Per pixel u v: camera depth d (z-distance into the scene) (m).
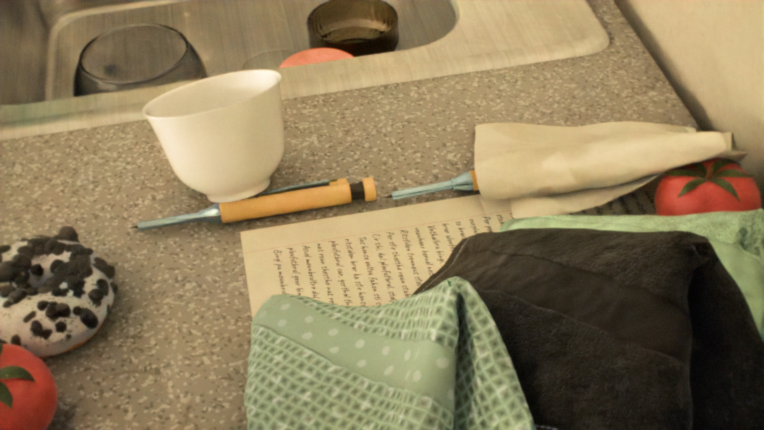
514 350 0.532
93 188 0.736
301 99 0.801
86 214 0.717
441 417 0.514
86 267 0.631
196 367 0.614
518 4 0.880
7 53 1.001
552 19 0.861
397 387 0.544
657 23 0.840
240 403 0.594
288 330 0.601
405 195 0.705
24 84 1.043
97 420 0.590
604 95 0.787
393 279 0.658
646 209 0.694
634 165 0.655
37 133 0.784
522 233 0.583
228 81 0.731
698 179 0.645
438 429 0.511
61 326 0.608
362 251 0.678
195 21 1.220
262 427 0.558
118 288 0.664
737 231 0.563
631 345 0.503
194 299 0.654
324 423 0.551
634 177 0.661
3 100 0.951
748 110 0.713
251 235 0.693
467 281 0.535
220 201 0.700
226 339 0.629
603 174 0.661
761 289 0.549
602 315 0.516
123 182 0.739
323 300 0.648
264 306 0.629
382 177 0.730
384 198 0.714
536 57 0.822
